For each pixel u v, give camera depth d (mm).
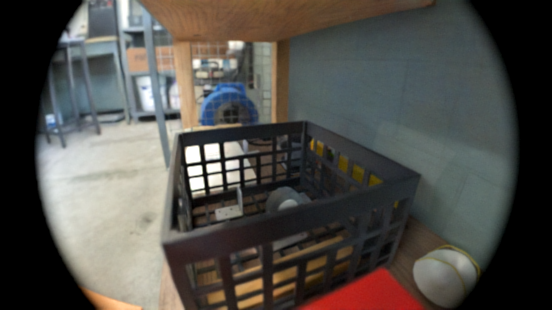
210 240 185
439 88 428
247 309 277
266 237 209
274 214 206
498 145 324
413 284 324
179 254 178
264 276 230
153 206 902
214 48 2341
